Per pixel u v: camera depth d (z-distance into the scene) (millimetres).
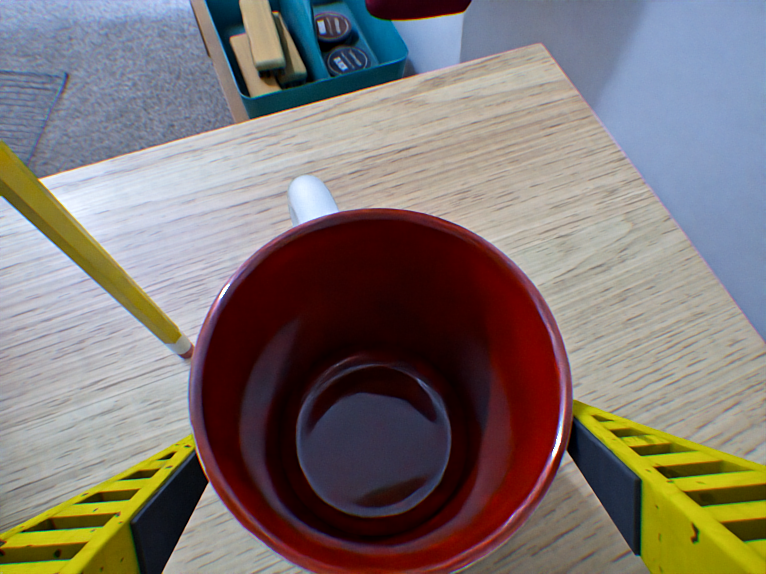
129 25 1504
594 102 459
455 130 267
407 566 93
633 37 393
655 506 77
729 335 223
